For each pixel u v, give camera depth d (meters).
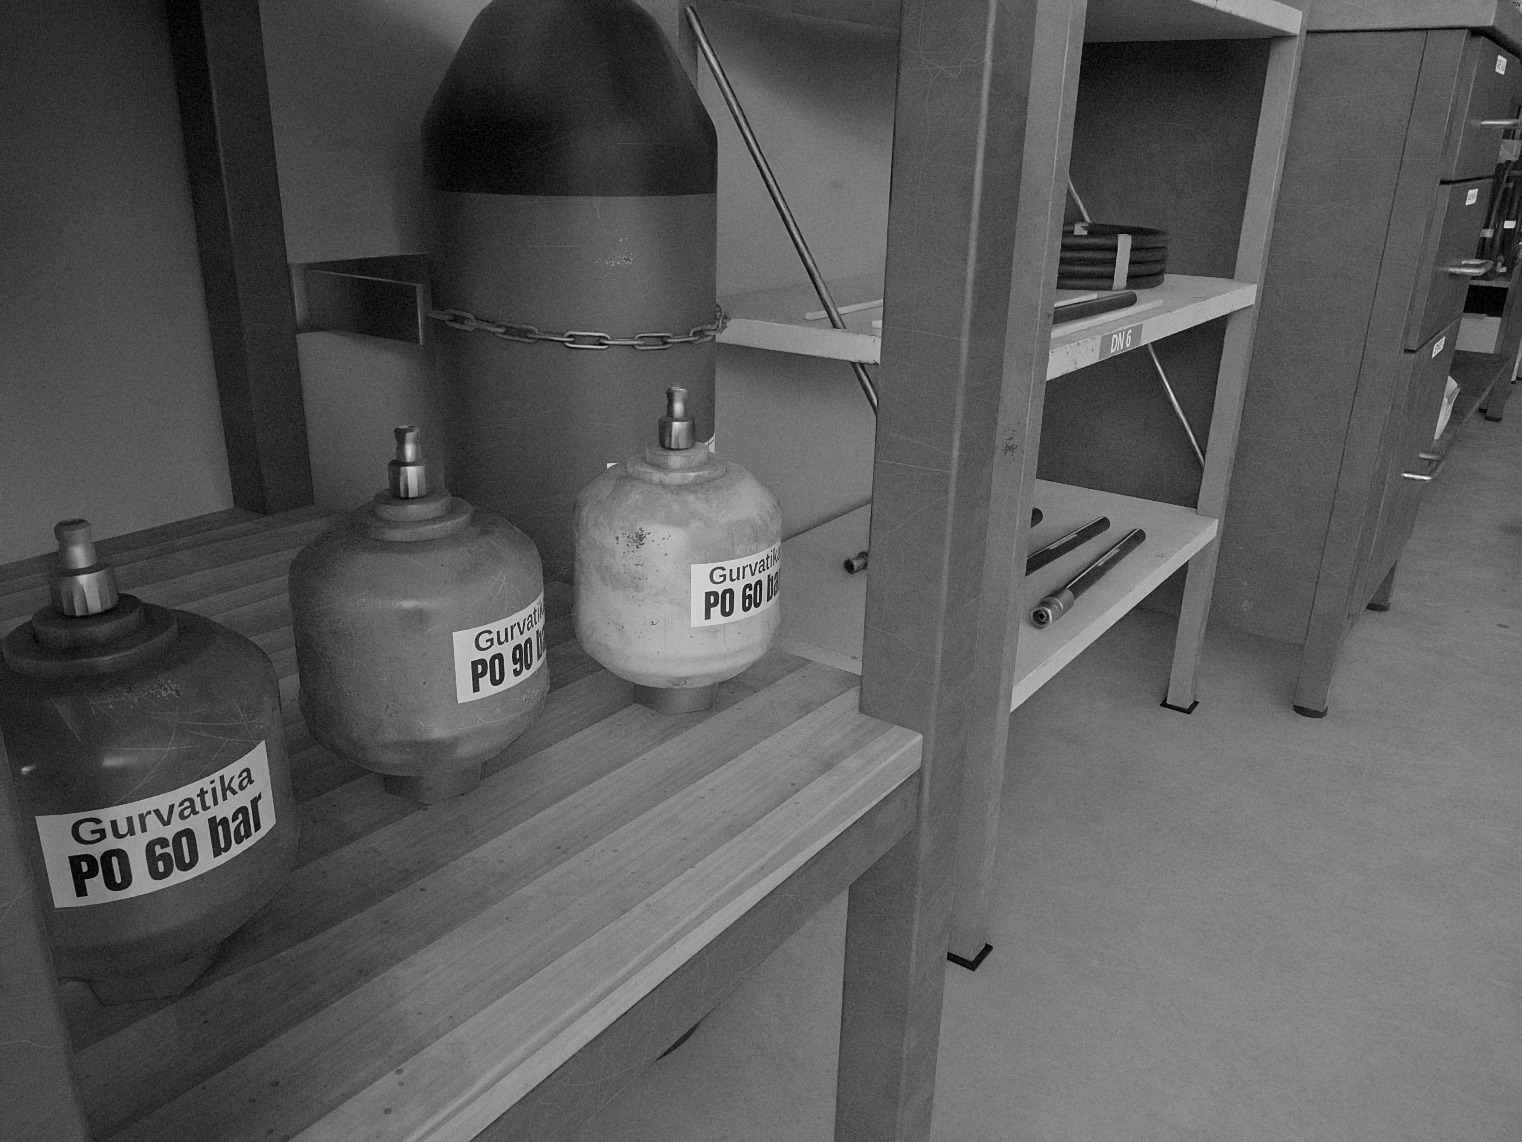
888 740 0.526
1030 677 1.084
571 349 0.774
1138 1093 0.980
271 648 0.604
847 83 1.373
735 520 0.495
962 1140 0.931
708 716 0.544
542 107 0.729
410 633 0.414
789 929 0.465
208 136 0.729
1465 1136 0.945
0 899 0.207
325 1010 0.359
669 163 0.763
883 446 0.504
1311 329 1.499
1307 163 1.451
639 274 0.772
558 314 0.766
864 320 1.086
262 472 0.800
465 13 0.927
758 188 1.280
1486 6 1.298
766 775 0.495
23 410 0.730
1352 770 1.494
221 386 0.797
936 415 0.485
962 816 1.085
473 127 0.740
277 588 0.682
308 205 0.854
